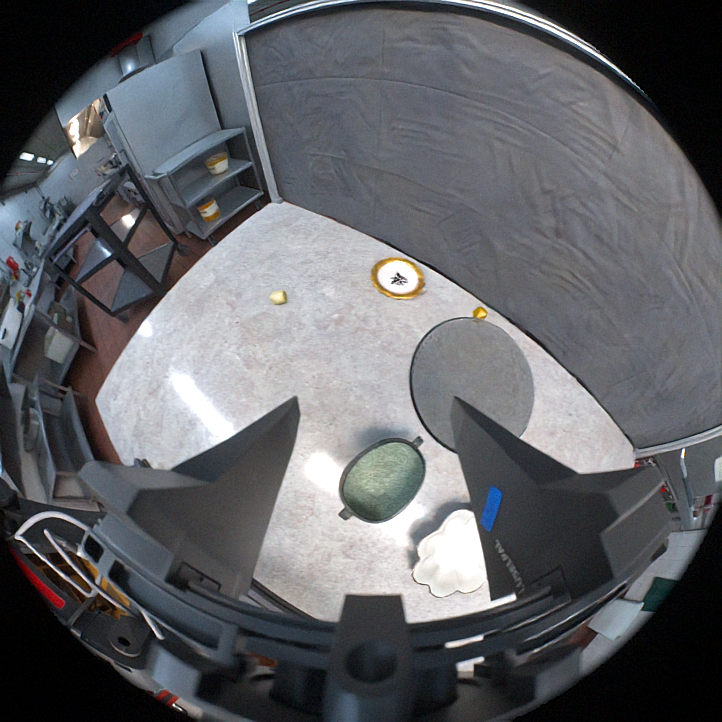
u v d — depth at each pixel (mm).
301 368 466
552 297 374
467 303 518
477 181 303
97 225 631
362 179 442
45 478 392
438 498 378
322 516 370
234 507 54
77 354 1367
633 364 278
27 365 670
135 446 396
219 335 493
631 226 142
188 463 52
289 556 338
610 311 274
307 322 500
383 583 318
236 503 55
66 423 891
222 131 1098
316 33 125
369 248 574
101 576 58
